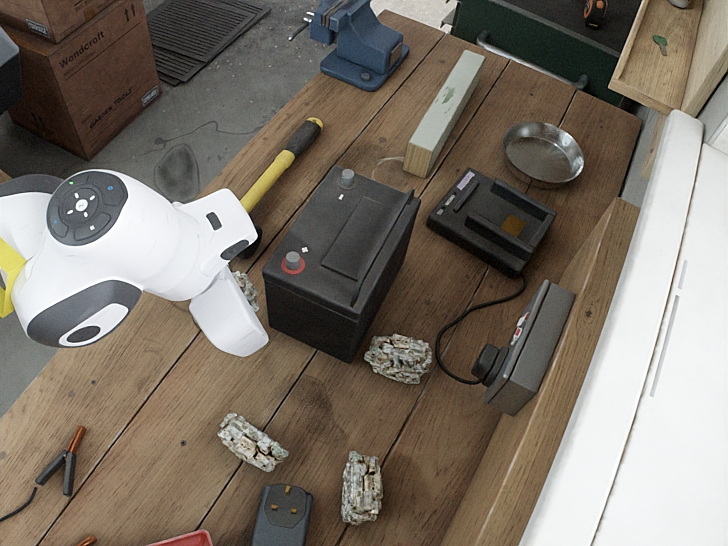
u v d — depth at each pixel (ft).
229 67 8.049
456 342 2.730
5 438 2.282
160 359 2.556
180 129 7.321
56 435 2.318
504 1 4.265
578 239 3.128
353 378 2.591
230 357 2.594
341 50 3.649
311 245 2.342
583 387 1.455
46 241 1.474
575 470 1.289
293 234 2.363
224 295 2.030
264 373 2.568
